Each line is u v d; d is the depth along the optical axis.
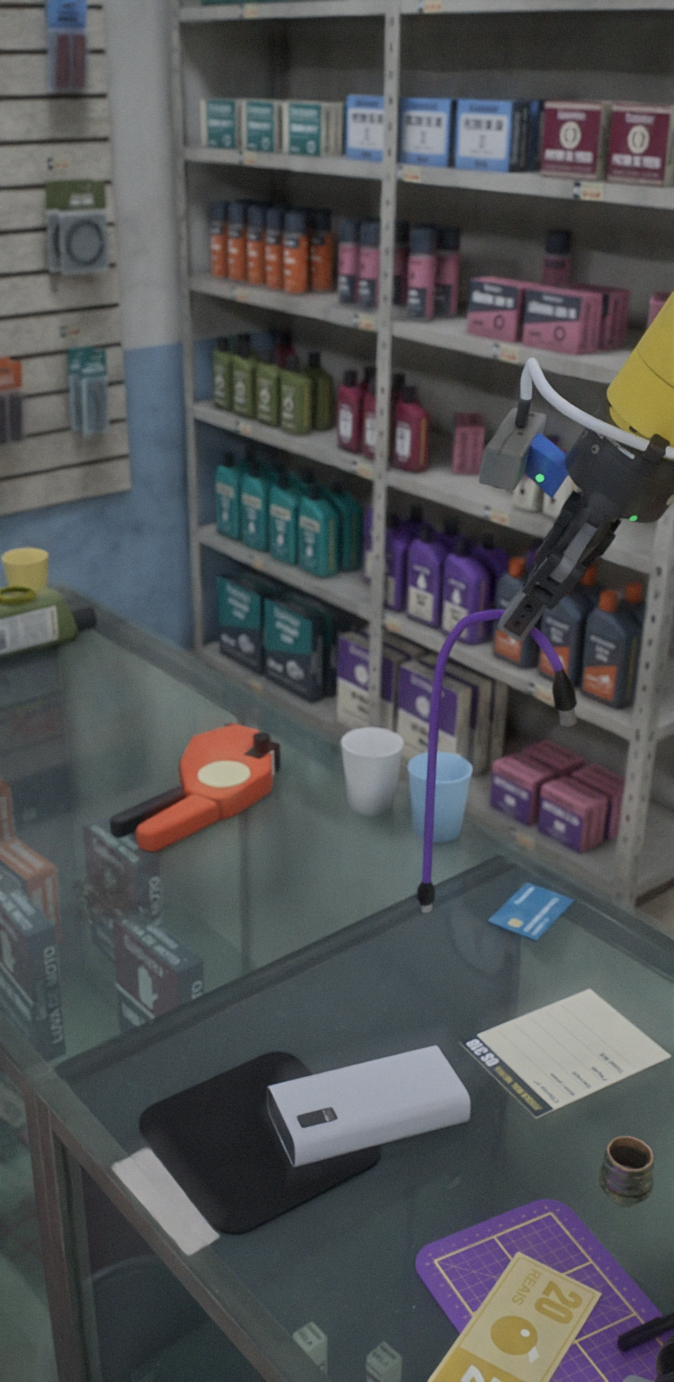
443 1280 0.930
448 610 3.089
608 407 0.859
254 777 1.512
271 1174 1.017
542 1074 1.120
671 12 2.585
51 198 3.220
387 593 3.256
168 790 1.503
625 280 2.851
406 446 3.058
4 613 1.861
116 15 3.224
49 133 3.205
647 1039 1.161
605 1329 0.892
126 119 3.335
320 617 3.571
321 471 3.867
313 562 3.469
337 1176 1.015
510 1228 0.971
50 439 3.486
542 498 2.803
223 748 1.575
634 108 2.348
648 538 2.657
